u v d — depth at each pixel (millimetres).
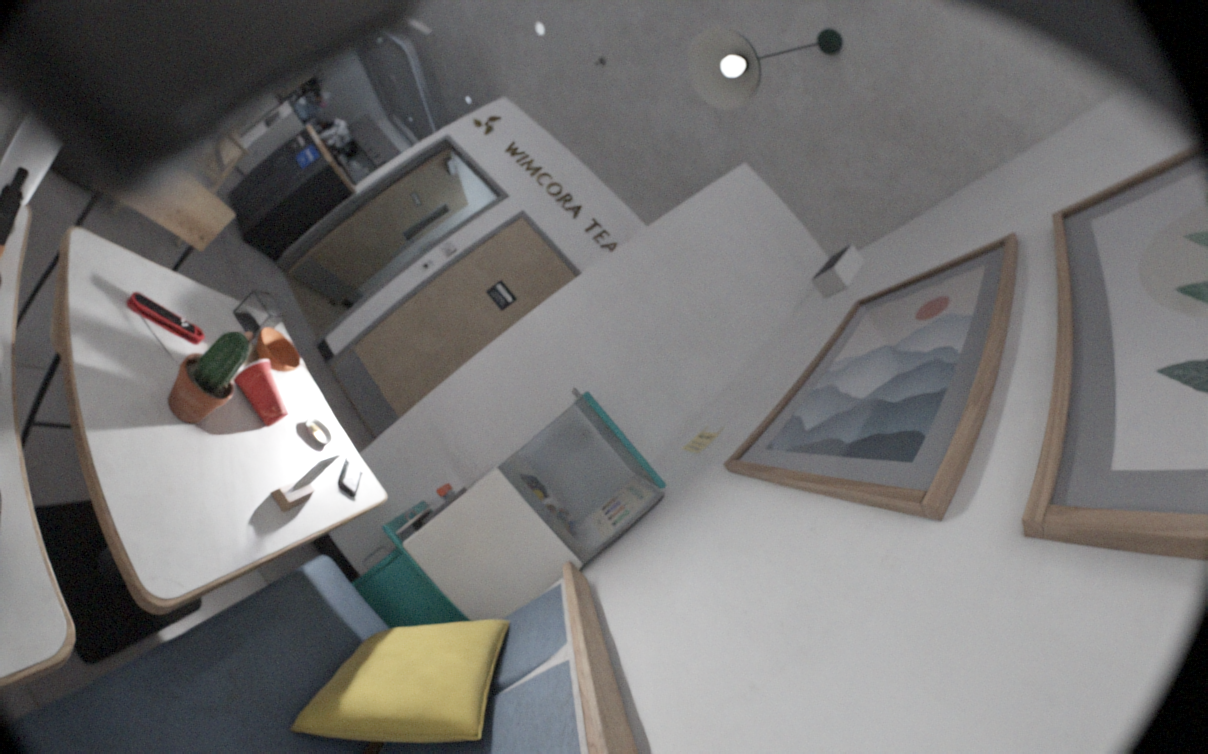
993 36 308
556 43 1895
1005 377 271
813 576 347
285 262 2543
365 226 2974
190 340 381
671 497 900
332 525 486
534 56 2165
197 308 435
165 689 162
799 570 374
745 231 1525
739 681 287
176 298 384
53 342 217
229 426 391
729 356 1416
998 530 174
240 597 655
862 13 607
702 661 353
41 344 307
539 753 280
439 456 1254
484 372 1317
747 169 1598
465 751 321
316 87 4350
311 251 2680
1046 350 218
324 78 4486
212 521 268
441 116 4464
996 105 448
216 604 562
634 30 1415
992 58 359
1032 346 245
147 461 218
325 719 307
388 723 320
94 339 192
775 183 1542
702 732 251
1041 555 117
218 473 321
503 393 1311
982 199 580
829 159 1189
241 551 283
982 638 122
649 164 2242
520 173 2818
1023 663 76
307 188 2208
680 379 1380
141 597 134
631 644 477
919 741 99
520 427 1298
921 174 863
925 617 184
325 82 4768
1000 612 122
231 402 423
